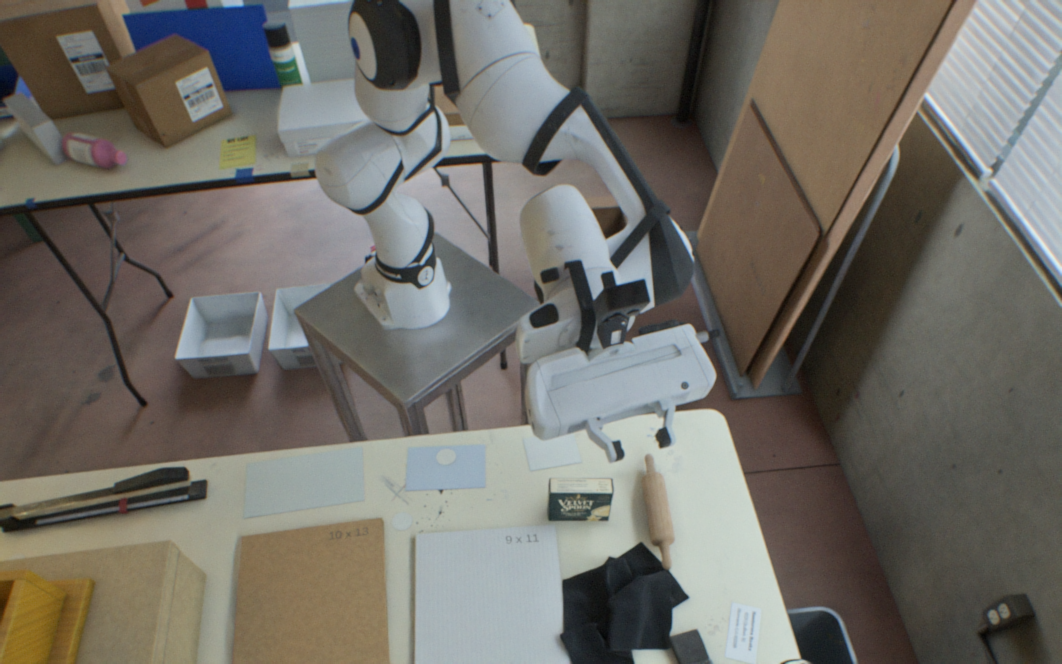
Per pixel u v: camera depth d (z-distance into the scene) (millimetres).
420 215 1148
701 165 3090
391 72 729
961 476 1654
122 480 1123
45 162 1701
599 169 711
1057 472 1352
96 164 1648
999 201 1455
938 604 1801
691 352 658
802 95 1941
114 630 919
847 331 2114
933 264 1662
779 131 2088
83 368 2516
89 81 1739
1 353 2568
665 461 1197
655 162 3103
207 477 1193
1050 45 1246
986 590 1606
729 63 2768
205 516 1153
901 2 1492
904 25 1491
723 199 2475
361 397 2419
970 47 1462
